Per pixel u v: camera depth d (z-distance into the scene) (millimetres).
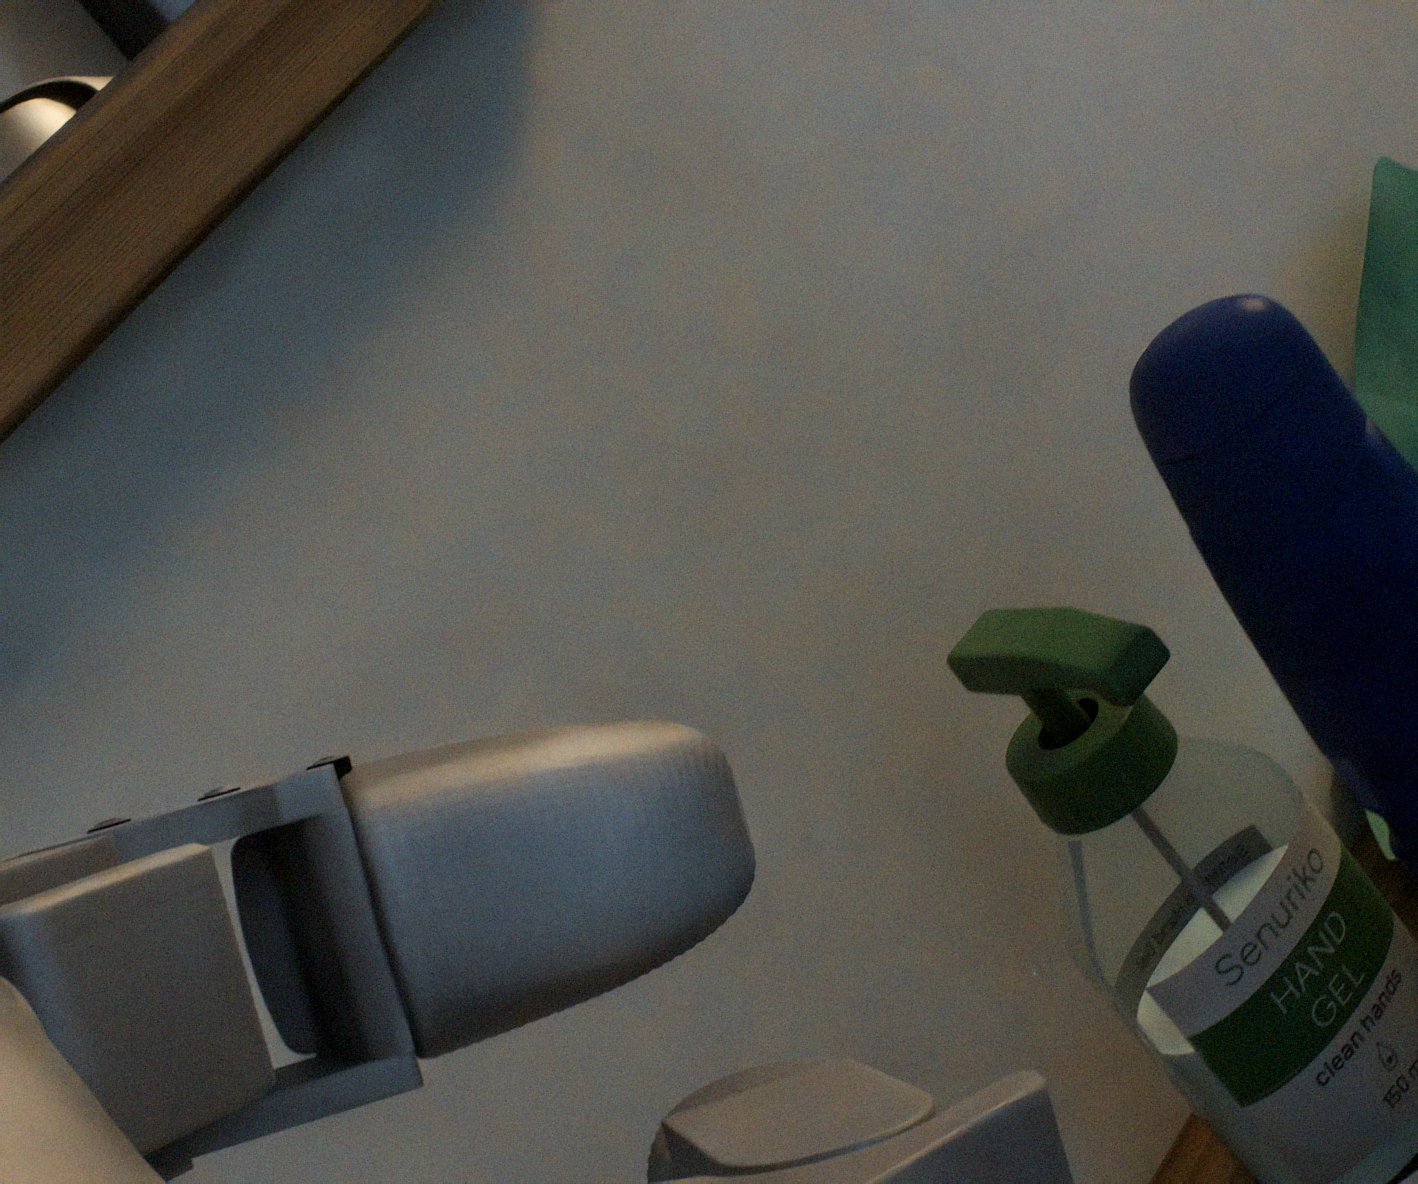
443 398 551
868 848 605
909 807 613
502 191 564
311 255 536
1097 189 664
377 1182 528
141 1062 195
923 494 623
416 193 552
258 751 521
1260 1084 568
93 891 196
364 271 543
